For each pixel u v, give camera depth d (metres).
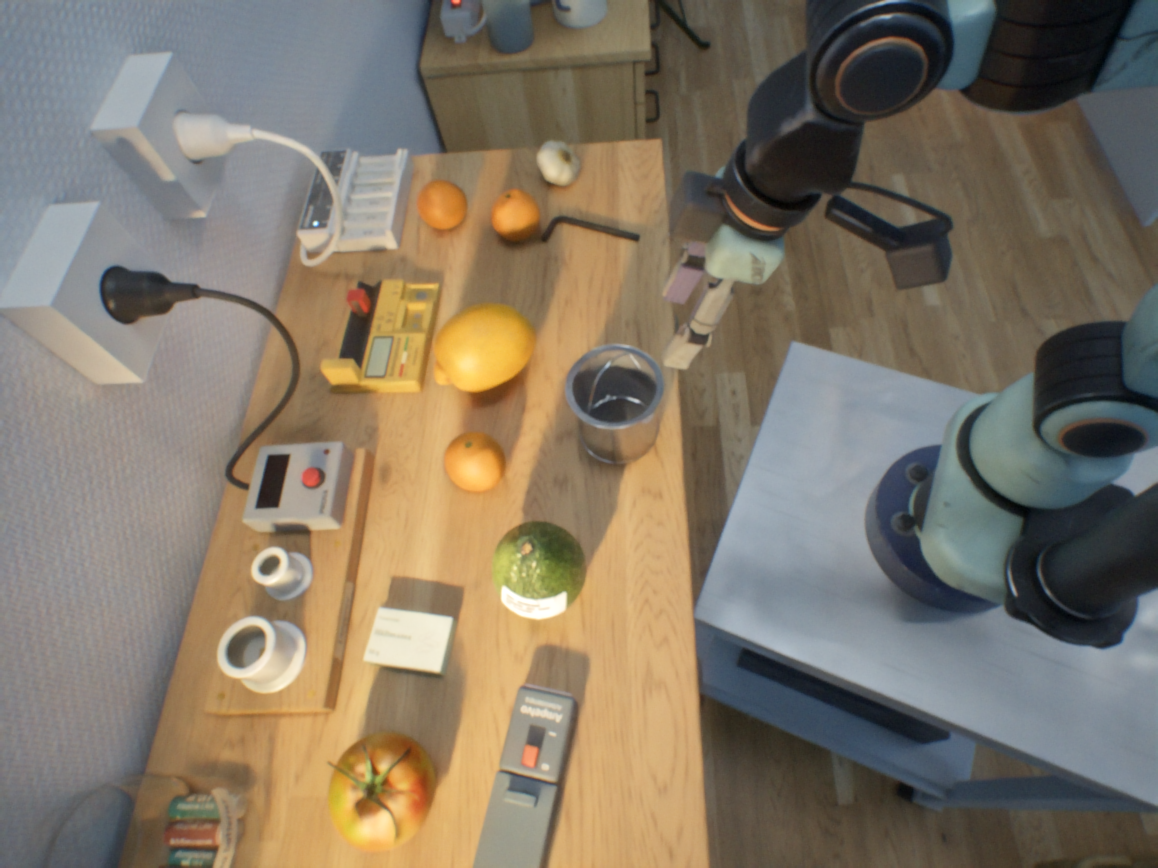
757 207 0.309
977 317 1.632
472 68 1.203
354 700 0.510
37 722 0.430
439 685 0.510
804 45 2.175
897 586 0.707
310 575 0.532
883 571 0.715
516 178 0.763
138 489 0.522
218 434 0.622
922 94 0.246
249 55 0.695
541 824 0.441
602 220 0.722
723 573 0.730
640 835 0.453
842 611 0.701
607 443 0.551
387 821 0.423
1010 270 1.689
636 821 0.457
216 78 0.638
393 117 1.106
